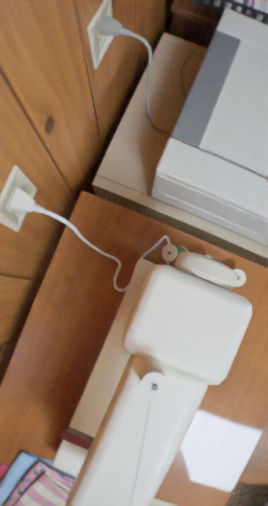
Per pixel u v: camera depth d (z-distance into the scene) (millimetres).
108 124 918
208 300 471
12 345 875
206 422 747
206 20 832
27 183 561
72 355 760
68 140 680
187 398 460
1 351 801
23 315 872
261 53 706
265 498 1434
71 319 767
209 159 665
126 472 452
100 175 863
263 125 692
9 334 814
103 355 699
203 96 676
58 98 548
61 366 758
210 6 814
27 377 756
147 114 876
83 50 551
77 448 683
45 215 736
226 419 747
